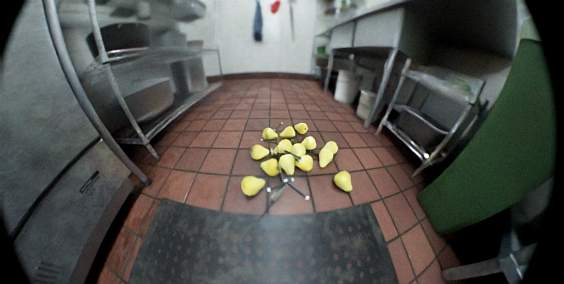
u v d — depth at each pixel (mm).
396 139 652
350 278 149
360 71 1265
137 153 468
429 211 198
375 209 297
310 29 1639
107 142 167
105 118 332
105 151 158
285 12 1446
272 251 231
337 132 695
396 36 323
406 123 435
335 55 1263
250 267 189
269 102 1073
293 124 757
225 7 1312
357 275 147
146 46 317
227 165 471
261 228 277
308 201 354
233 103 1057
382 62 863
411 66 542
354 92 1098
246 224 284
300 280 167
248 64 2087
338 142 612
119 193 206
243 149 557
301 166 431
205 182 394
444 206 142
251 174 442
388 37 369
